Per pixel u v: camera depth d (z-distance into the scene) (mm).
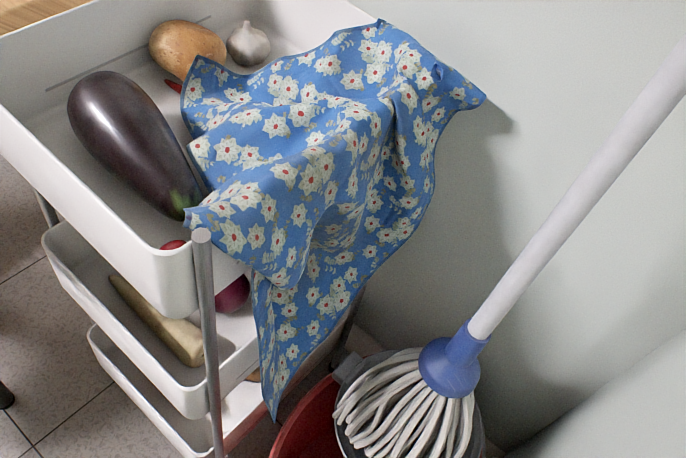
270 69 637
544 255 475
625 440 529
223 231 419
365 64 607
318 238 615
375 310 1046
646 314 638
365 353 1142
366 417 739
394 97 536
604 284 654
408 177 592
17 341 1100
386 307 1013
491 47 581
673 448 426
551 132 589
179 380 727
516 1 536
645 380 606
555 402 839
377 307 1035
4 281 1169
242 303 776
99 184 556
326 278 685
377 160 568
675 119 499
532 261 484
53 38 550
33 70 555
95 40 588
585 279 669
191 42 612
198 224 409
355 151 508
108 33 595
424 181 623
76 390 1063
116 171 520
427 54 563
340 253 680
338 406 798
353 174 522
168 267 418
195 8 667
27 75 554
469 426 644
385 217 658
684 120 494
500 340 844
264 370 574
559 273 691
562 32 523
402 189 612
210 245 408
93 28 578
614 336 688
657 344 651
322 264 678
